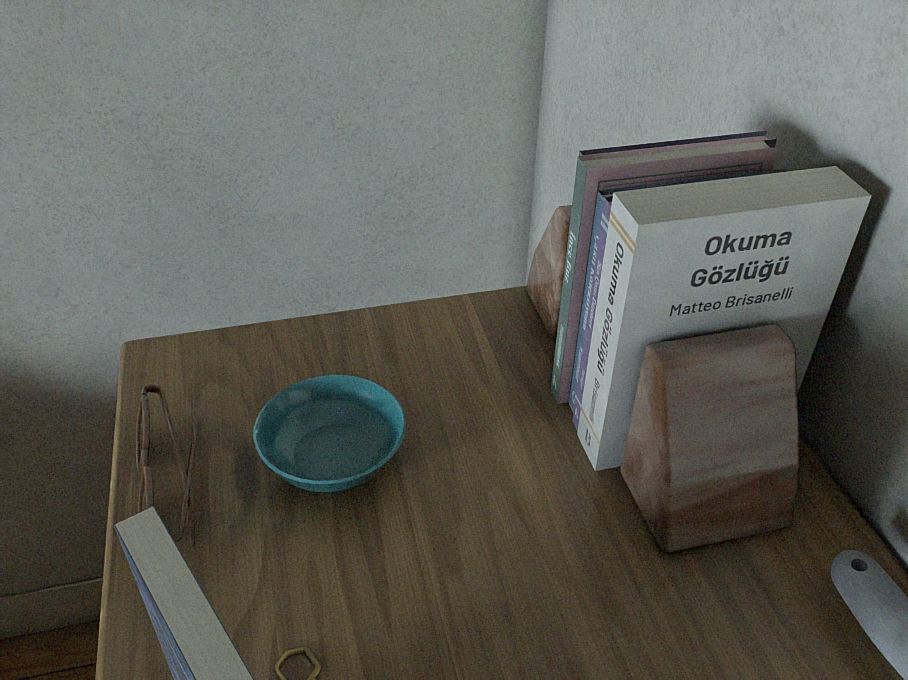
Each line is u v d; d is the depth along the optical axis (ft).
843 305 1.807
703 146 1.745
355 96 3.292
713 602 1.649
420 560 1.710
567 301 1.877
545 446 1.954
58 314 3.570
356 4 3.074
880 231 1.665
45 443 3.985
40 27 2.863
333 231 3.649
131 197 3.324
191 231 3.481
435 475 1.881
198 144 3.257
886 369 1.706
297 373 2.127
